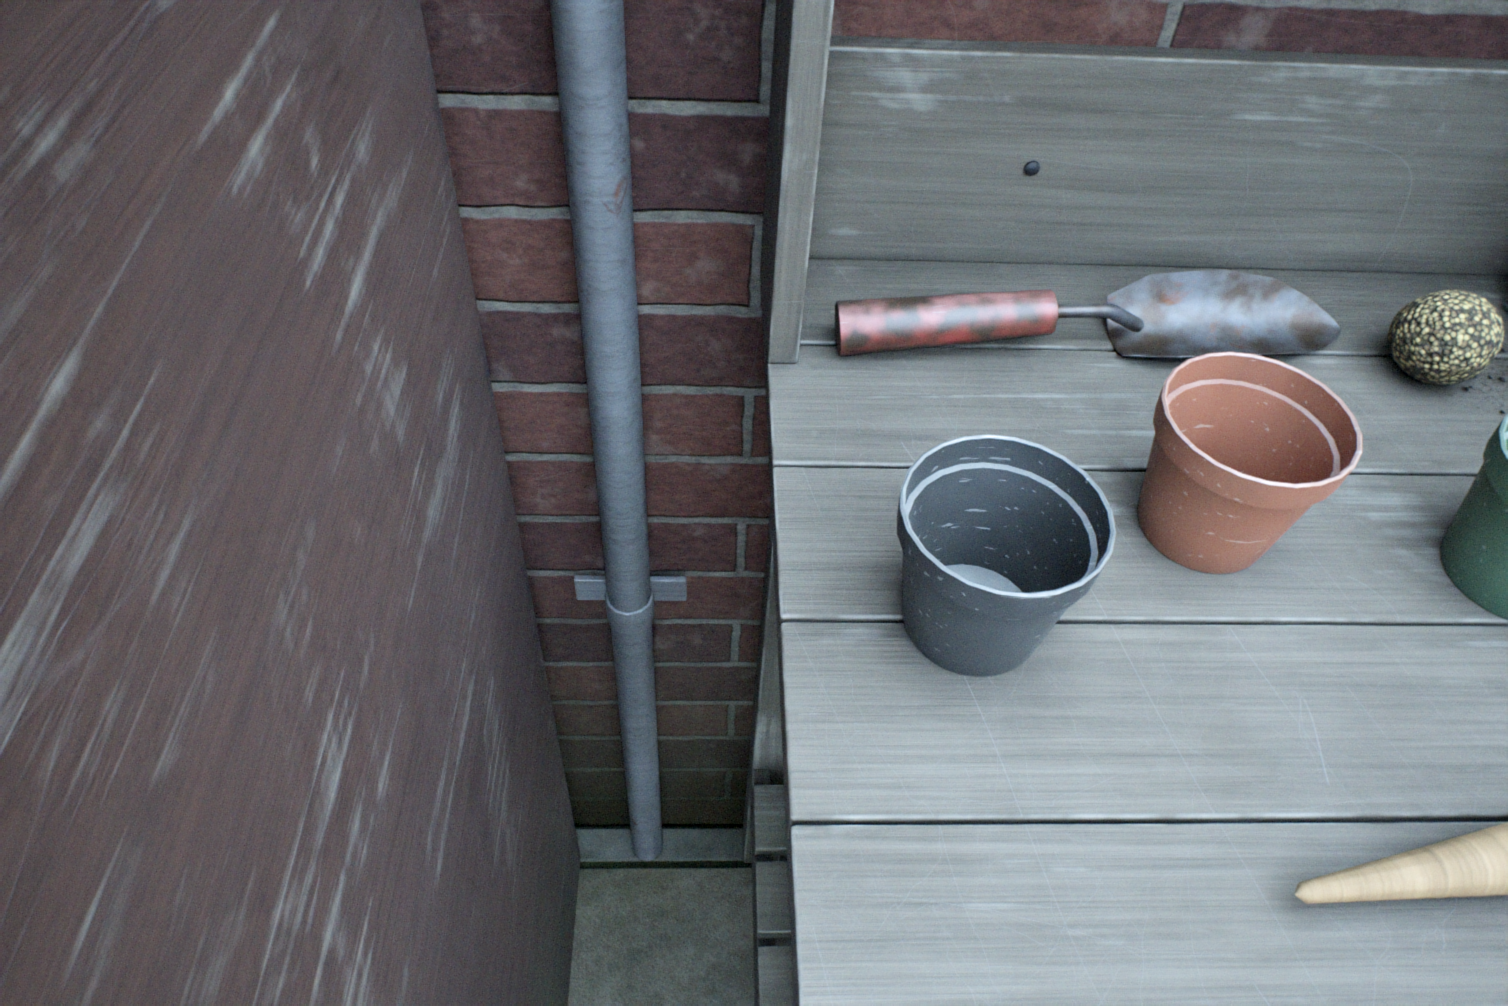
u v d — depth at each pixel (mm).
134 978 268
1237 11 589
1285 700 477
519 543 831
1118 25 593
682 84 613
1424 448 593
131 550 264
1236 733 465
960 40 593
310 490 385
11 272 217
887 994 385
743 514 900
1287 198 659
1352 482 572
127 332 261
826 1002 383
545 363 769
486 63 601
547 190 663
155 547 276
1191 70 595
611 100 572
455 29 586
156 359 275
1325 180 650
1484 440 599
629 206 632
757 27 589
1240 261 694
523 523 901
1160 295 648
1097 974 394
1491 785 453
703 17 584
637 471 796
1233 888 418
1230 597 515
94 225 246
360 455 441
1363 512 557
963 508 492
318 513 393
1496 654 500
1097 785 445
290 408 365
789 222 543
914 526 476
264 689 346
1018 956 397
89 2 243
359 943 447
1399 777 454
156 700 277
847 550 524
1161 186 651
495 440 729
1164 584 519
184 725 293
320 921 400
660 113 626
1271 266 698
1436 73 600
